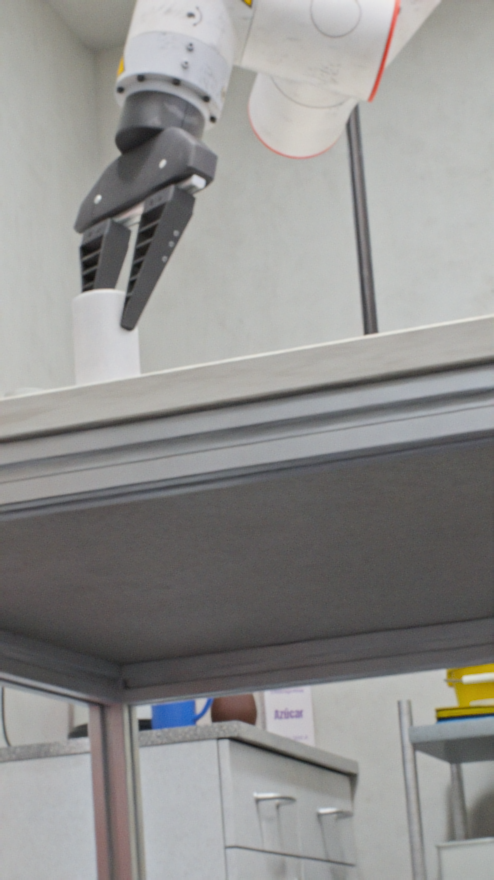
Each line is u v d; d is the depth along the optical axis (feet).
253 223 15.584
